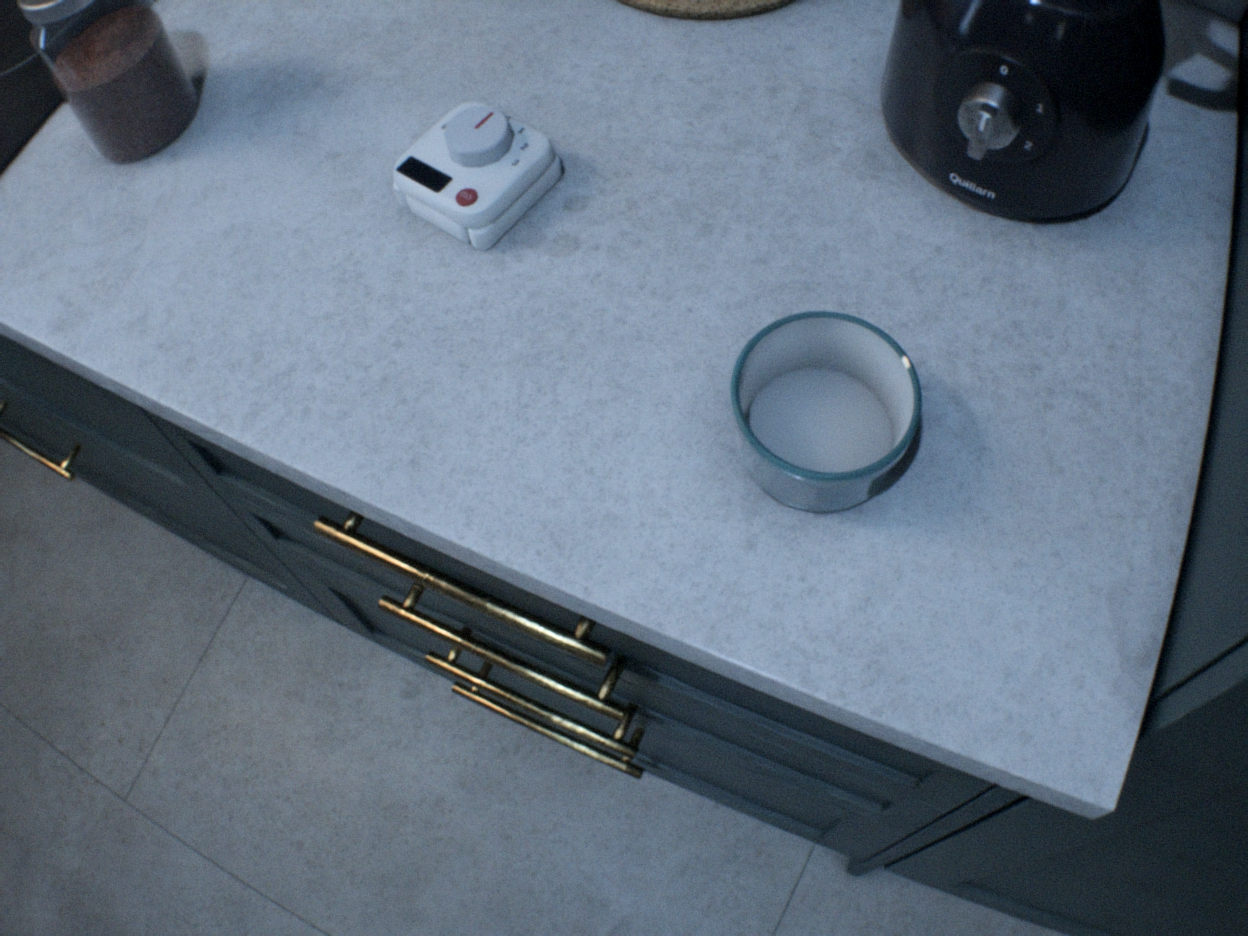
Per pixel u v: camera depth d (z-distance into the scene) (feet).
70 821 4.387
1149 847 2.026
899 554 1.592
